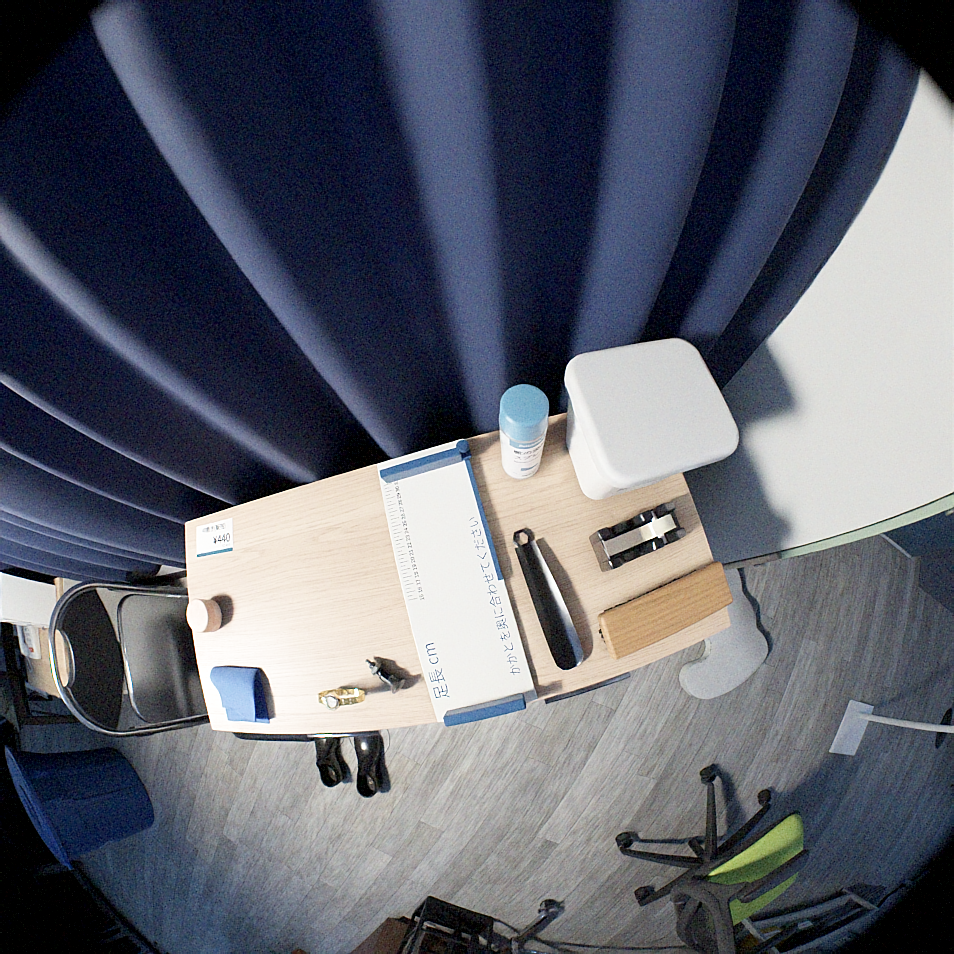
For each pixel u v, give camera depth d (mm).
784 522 576
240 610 480
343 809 993
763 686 1001
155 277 194
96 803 558
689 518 467
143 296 190
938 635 784
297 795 1014
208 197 141
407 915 770
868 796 578
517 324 366
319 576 489
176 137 94
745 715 975
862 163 137
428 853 912
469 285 304
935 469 211
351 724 417
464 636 442
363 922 740
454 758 1058
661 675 1086
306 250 215
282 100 121
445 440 647
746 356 542
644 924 630
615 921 671
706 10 55
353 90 145
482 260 267
